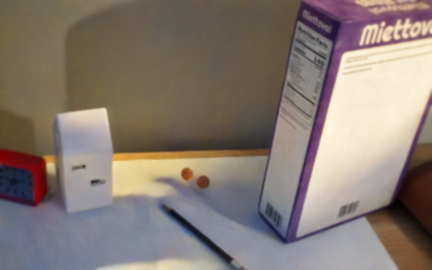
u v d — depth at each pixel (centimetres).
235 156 83.1
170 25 74.0
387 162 69.8
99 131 65.7
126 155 80.3
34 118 77.5
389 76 60.5
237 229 69.6
